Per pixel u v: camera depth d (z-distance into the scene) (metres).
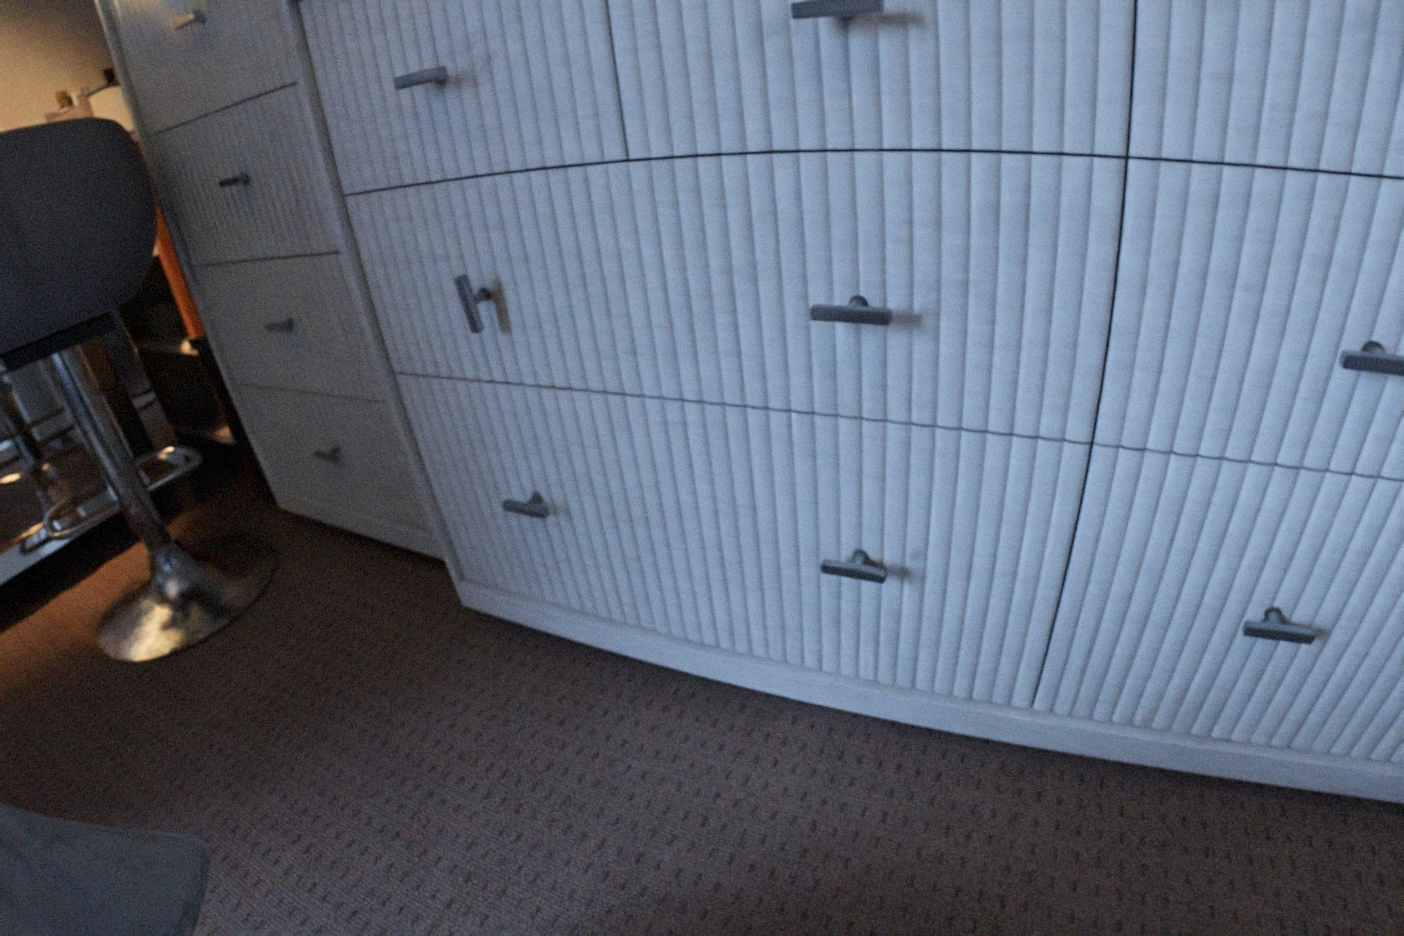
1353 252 0.385
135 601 1.114
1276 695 0.571
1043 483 0.570
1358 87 0.340
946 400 0.571
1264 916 0.538
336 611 1.118
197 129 0.897
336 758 0.840
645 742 0.851
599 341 0.685
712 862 0.695
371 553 1.265
